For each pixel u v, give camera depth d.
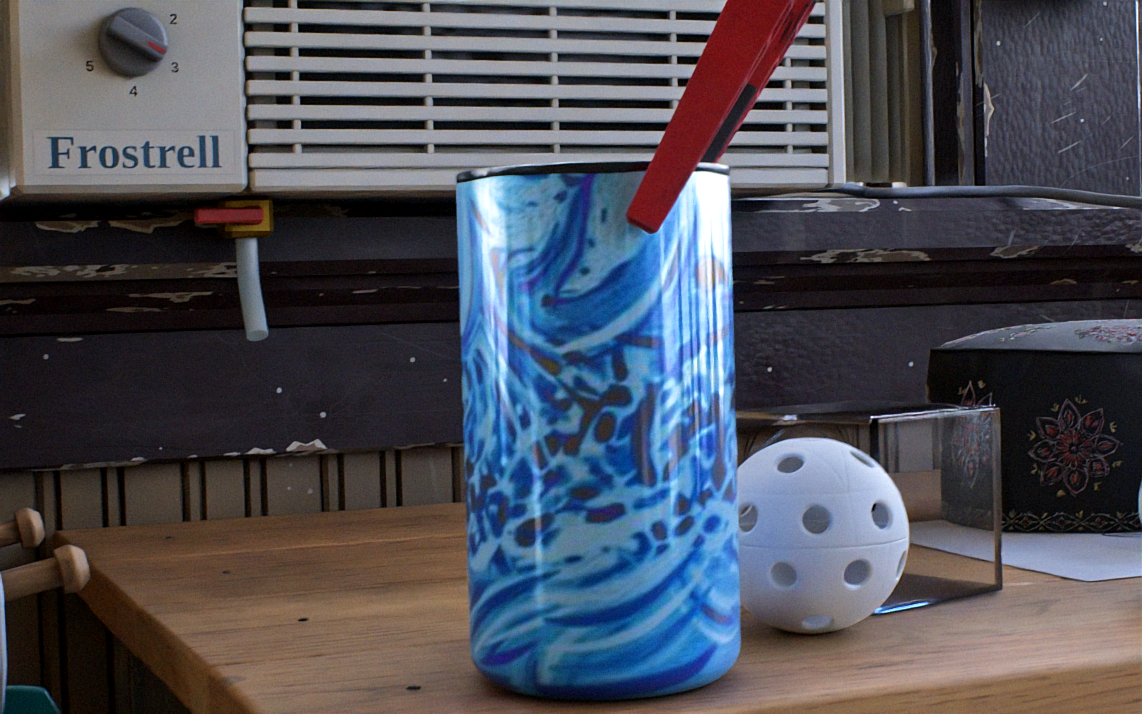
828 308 1.233
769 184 1.087
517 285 0.583
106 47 0.936
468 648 0.683
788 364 1.225
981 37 1.298
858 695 0.596
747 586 0.677
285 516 1.105
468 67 1.016
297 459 1.124
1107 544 0.893
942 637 0.678
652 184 0.567
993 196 1.240
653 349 0.579
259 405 1.095
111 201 1.036
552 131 1.036
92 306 1.044
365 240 1.074
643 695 0.587
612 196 0.575
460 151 1.027
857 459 0.705
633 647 0.580
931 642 0.670
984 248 1.231
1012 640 0.669
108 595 0.866
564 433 0.578
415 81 1.019
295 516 1.104
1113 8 1.338
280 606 0.786
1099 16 1.334
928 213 1.214
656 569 0.581
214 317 1.077
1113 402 0.928
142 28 0.942
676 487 0.584
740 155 1.078
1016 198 1.247
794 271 1.198
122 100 0.948
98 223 1.018
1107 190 1.340
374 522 1.065
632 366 0.577
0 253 0.999
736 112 0.656
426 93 1.008
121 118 0.948
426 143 1.009
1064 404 0.937
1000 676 0.616
